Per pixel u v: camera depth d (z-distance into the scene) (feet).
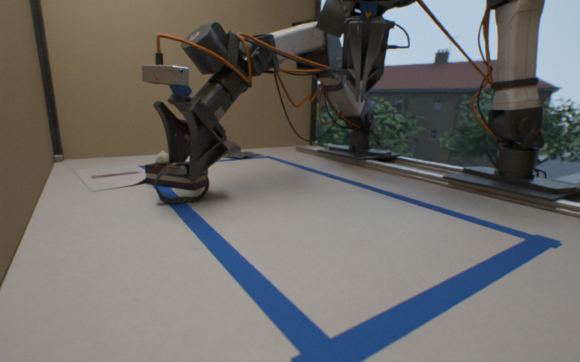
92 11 2.740
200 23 3.265
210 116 1.603
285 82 3.992
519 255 1.191
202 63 1.594
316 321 0.794
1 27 1.347
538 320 0.822
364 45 1.647
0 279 0.915
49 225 1.352
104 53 2.853
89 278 0.958
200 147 1.609
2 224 1.003
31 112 1.843
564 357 0.700
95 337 0.720
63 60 2.698
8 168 1.164
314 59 2.423
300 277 0.997
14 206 1.180
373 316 0.818
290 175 2.463
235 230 1.355
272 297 0.888
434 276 1.025
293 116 4.172
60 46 2.668
